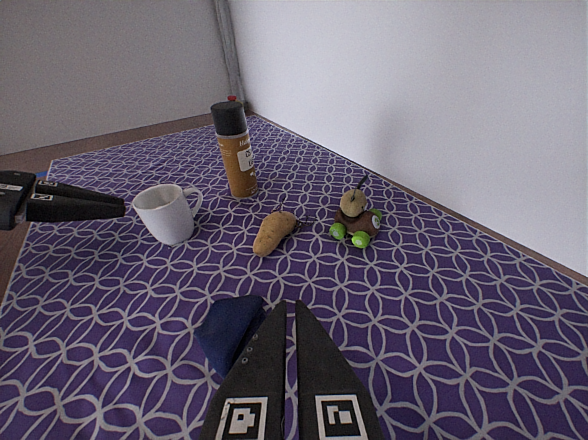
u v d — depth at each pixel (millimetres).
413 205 513
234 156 479
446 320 317
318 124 750
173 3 857
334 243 424
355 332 309
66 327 328
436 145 471
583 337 294
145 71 911
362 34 508
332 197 547
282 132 884
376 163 617
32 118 808
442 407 247
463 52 378
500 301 335
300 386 109
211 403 100
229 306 324
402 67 466
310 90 718
